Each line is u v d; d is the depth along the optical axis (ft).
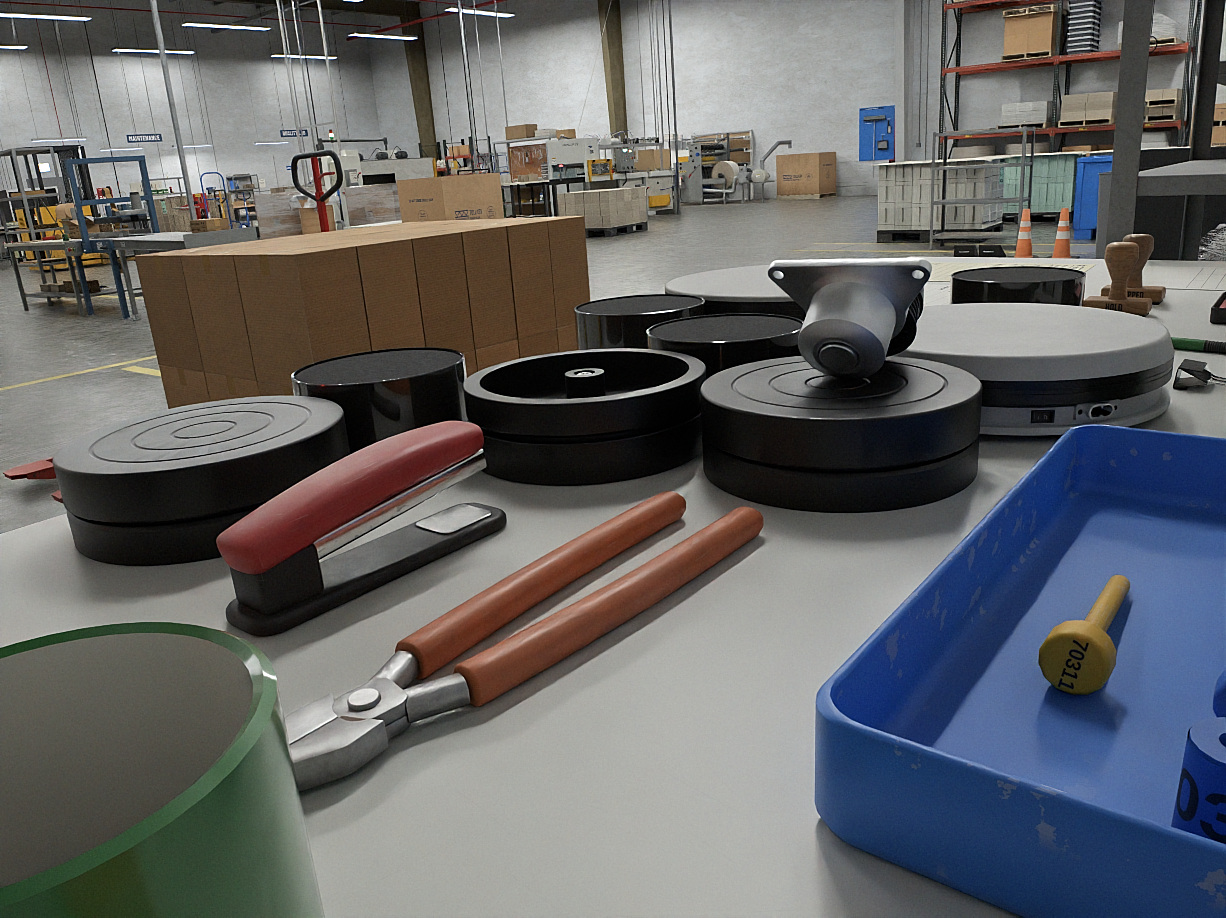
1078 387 1.733
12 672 0.562
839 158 74.904
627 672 1.077
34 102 80.643
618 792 0.869
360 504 1.301
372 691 0.983
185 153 92.242
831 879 0.743
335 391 1.878
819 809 0.788
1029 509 1.258
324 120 104.177
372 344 8.562
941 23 66.796
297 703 1.058
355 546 1.513
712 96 80.607
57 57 81.515
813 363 1.707
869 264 1.605
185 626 0.576
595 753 0.930
